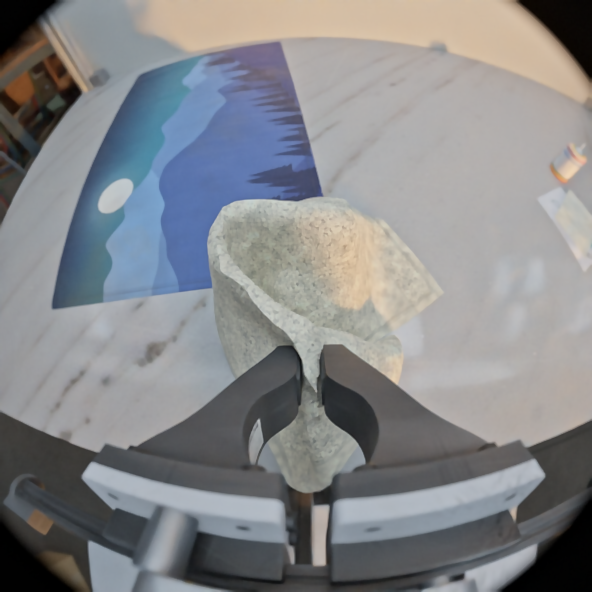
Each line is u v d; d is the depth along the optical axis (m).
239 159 0.293
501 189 0.260
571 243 0.227
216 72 0.390
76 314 0.241
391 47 0.409
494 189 0.260
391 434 0.056
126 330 0.231
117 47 0.397
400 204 0.257
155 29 0.380
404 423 0.059
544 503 0.581
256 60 0.397
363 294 0.185
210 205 0.271
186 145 0.313
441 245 0.238
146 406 0.205
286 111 0.323
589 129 0.327
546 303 0.207
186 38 0.419
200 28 0.400
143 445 0.055
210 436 0.060
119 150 0.330
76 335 0.232
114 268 0.255
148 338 0.227
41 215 0.306
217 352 0.219
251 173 0.283
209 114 0.335
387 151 0.285
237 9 0.366
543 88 0.381
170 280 0.244
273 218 0.123
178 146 0.314
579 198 0.252
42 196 0.323
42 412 0.204
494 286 0.220
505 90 0.355
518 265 0.225
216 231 0.114
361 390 0.075
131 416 0.202
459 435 0.051
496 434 0.173
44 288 0.257
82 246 0.271
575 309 0.200
